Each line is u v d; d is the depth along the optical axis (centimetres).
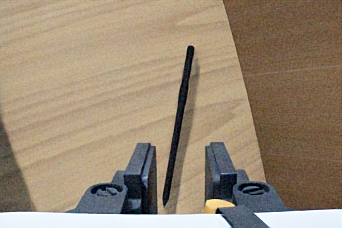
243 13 36.8
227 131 31.0
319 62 30.9
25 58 22.3
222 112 30.7
